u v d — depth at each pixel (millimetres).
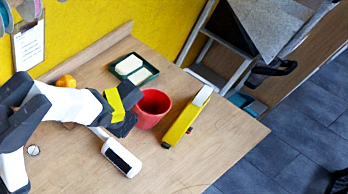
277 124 1956
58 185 892
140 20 1181
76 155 935
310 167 1802
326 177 1765
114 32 1095
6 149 532
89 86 1062
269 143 1896
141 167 900
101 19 1016
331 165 1798
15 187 721
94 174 900
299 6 1225
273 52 1329
